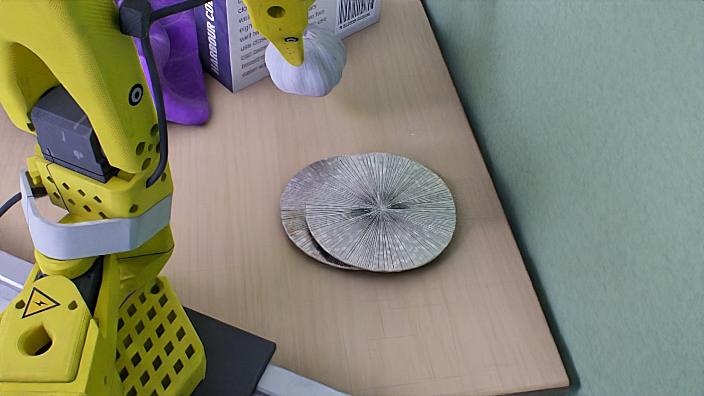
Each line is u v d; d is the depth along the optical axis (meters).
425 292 0.425
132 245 0.288
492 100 0.519
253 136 0.510
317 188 0.461
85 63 0.212
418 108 0.544
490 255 0.448
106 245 0.280
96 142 0.258
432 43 0.606
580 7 0.374
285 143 0.507
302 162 0.495
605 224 0.364
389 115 0.536
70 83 0.225
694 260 0.290
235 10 0.489
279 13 0.373
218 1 0.485
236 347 0.339
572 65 0.388
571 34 0.387
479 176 0.497
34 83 0.258
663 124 0.306
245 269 0.428
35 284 0.271
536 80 0.438
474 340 0.404
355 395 0.375
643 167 0.325
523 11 0.450
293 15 0.370
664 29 0.300
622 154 0.342
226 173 0.482
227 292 0.415
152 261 0.331
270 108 0.532
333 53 0.458
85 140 0.255
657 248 0.317
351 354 0.392
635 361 0.342
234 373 0.329
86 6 0.204
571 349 0.413
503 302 0.424
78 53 0.209
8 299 0.355
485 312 0.418
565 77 0.398
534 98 0.443
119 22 0.216
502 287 0.431
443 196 0.464
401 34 0.612
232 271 0.426
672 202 0.303
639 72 0.322
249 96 0.540
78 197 0.281
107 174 0.270
